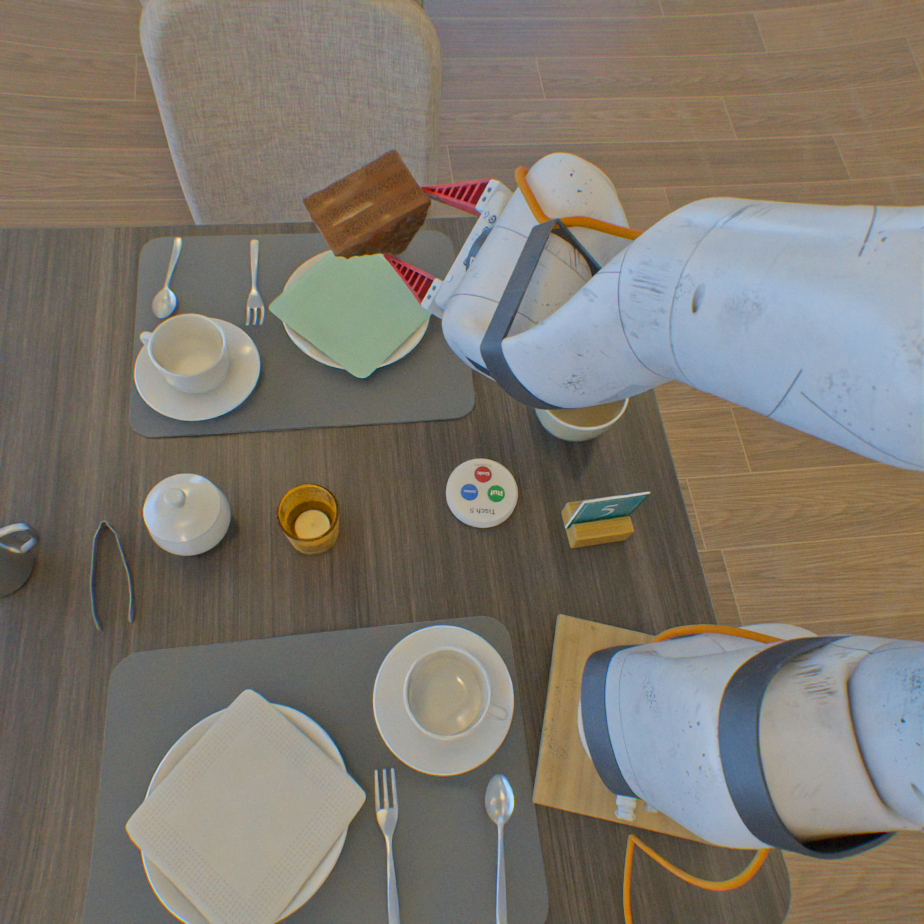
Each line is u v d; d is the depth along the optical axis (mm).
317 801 676
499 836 683
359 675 744
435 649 695
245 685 732
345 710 729
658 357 322
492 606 789
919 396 213
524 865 686
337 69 1117
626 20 2382
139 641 745
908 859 1421
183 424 844
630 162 2125
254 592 774
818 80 2328
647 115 2211
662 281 302
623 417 901
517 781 716
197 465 829
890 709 321
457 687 727
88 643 740
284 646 750
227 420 850
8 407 839
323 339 883
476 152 2092
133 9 2202
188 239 953
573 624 772
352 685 740
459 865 682
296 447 848
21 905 652
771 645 383
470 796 707
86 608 754
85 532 787
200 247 949
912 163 2204
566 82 2242
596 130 2167
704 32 2385
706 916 686
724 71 2318
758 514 1691
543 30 2331
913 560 1675
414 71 1107
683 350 300
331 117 1171
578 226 415
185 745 690
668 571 822
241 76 1109
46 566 769
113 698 717
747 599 1603
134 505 803
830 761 331
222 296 921
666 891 691
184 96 1107
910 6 2467
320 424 858
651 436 893
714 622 802
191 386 818
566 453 874
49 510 793
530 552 818
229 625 758
